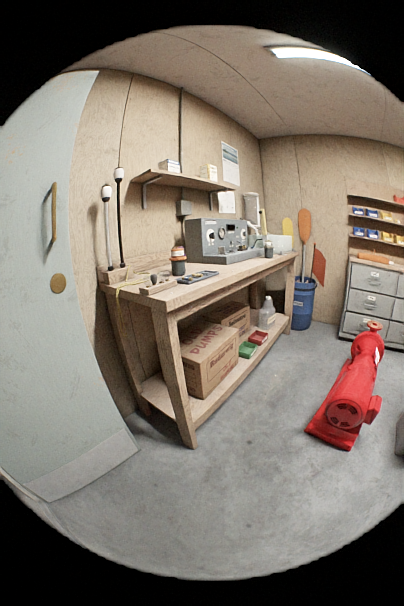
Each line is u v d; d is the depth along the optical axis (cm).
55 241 46.0
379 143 101.6
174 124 98.5
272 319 183.3
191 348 109.5
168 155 104.7
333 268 204.2
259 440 95.5
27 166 26.9
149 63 43.3
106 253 90.4
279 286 255.9
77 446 54.3
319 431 85.8
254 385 143.7
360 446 68.7
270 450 87.1
